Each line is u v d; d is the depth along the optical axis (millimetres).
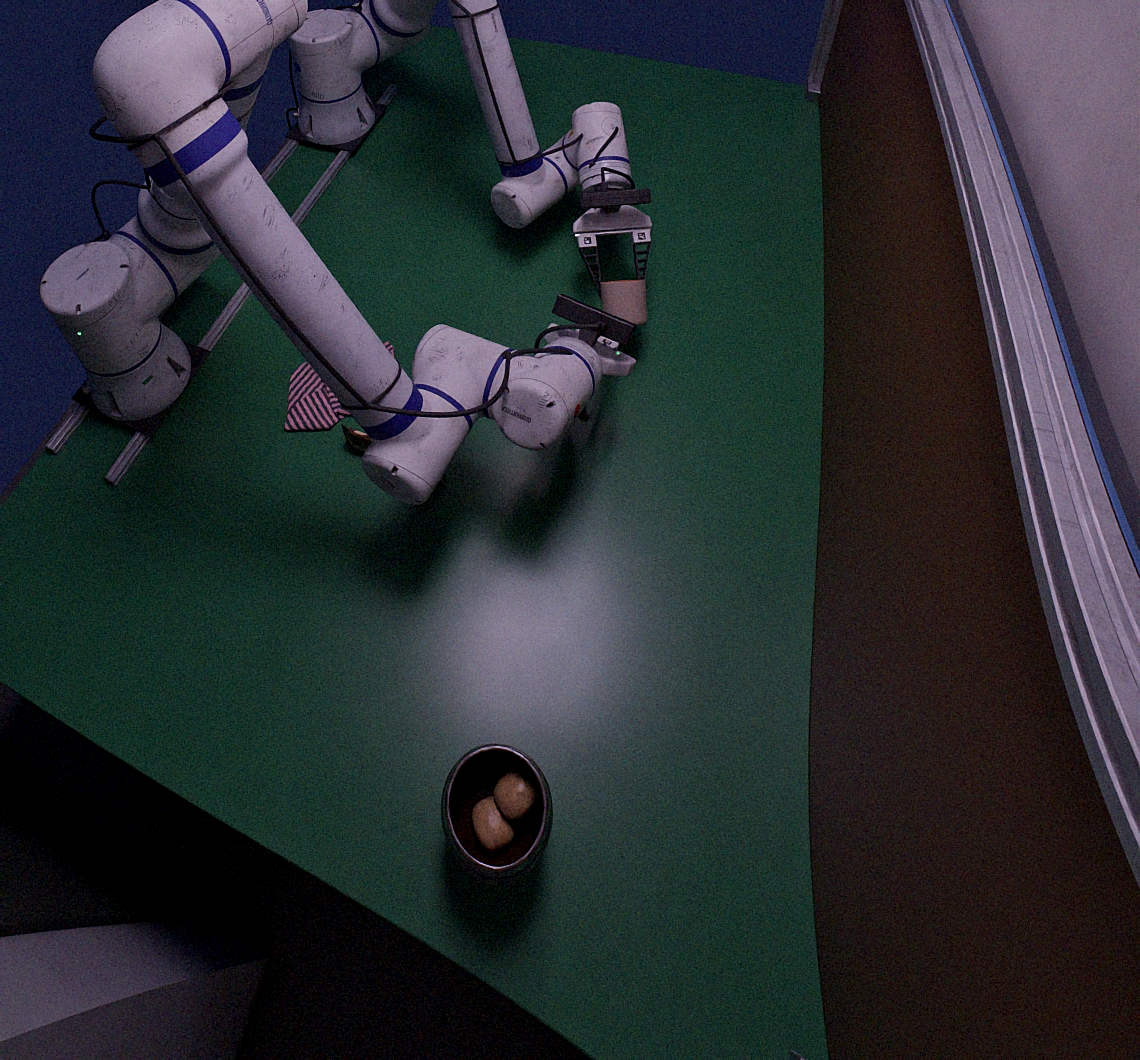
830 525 974
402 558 1038
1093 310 523
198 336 1383
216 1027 991
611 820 758
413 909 704
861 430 954
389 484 880
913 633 622
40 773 1379
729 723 831
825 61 1866
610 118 1402
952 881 486
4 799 1116
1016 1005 421
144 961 841
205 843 1289
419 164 1772
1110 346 491
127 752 820
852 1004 599
